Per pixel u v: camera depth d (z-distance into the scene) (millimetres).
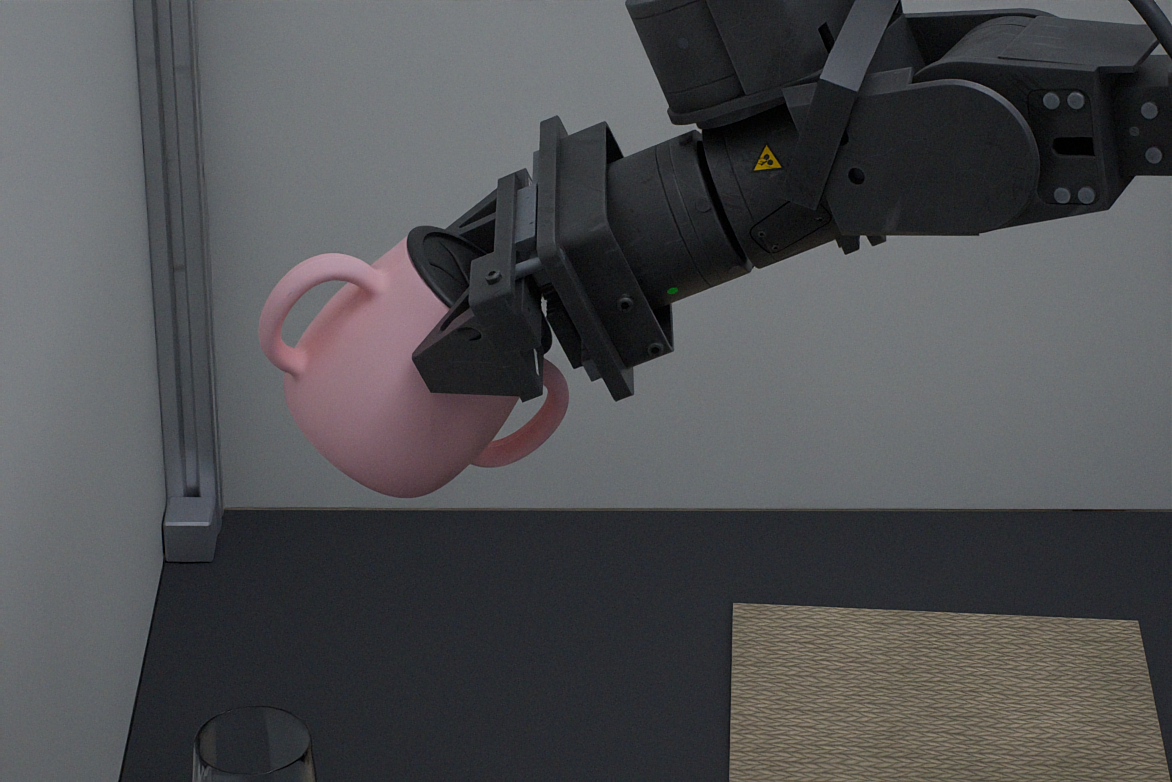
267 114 1540
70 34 1269
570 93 1537
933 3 1516
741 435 1645
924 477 1661
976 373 1628
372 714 1484
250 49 1521
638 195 1025
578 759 1452
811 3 987
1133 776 1440
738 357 1619
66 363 1261
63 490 1253
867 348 1618
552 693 1503
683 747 1463
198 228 1539
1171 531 1655
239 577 1597
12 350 1125
